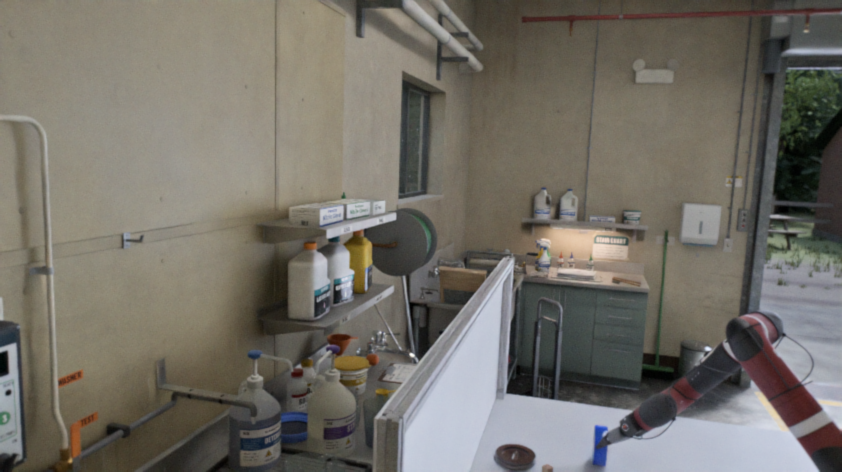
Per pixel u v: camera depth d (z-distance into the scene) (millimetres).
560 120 5276
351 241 2528
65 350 1328
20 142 1188
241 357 2025
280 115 2162
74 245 1323
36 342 1255
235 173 1914
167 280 1637
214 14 1753
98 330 1415
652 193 5132
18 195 1192
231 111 1869
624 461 2205
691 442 2378
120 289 1473
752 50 4797
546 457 2214
